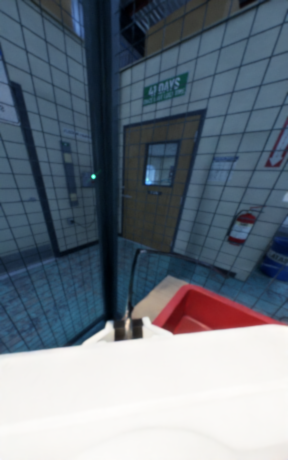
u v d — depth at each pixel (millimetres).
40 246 1756
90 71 450
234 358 65
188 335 84
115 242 778
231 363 62
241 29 1053
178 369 60
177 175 1693
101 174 605
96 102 488
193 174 1586
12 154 1277
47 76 1224
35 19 1066
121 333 109
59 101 1345
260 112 1138
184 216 1820
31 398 50
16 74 1094
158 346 75
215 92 1252
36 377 59
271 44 999
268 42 1003
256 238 1447
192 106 1381
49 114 1325
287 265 1615
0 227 1401
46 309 1192
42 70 1189
